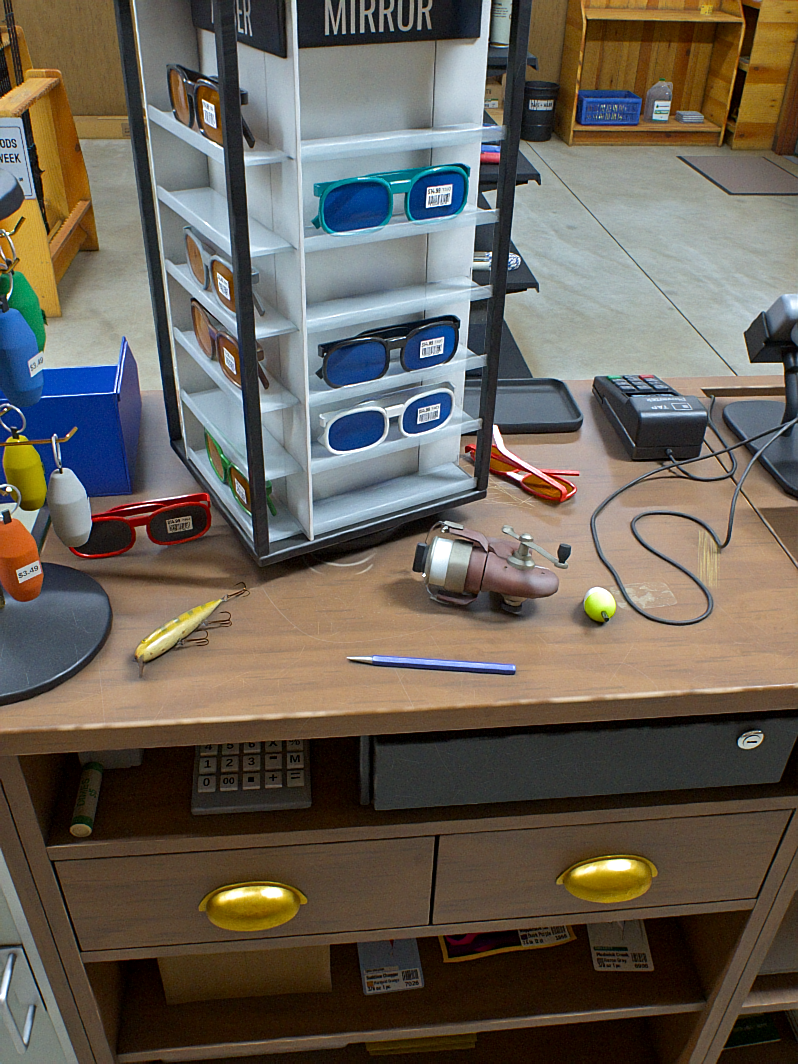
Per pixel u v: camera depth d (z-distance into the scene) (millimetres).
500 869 915
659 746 839
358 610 855
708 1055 1190
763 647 825
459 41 746
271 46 654
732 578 906
